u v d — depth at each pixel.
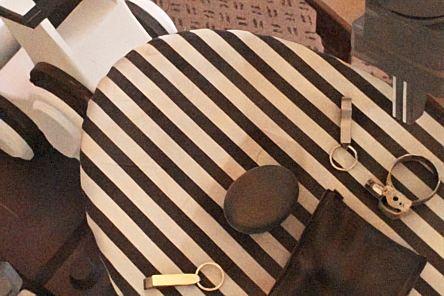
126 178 1.035
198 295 0.981
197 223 1.013
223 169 1.035
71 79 1.240
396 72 0.888
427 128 1.042
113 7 1.227
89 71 1.227
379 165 1.029
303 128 1.050
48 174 1.706
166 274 0.991
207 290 0.980
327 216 0.971
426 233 0.997
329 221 0.970
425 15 0.822
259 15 2.013
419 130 1.042
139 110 1.067
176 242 1.005
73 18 1.243
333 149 1.034
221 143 1.047
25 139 1.579
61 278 1.585
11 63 1.605
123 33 1.247
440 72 0.857
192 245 1.003
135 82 1.080
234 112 1.060
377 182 1.022
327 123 1.051
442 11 0.820
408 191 1.016
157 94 1.073
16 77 1.568
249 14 2.015
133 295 0.984
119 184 1.032
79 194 1.689
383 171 1.027
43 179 1.703
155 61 1.089
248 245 1.001
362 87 1.065
